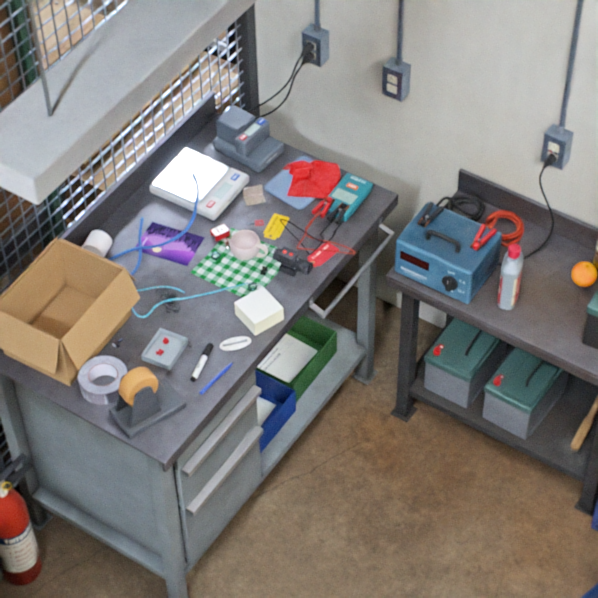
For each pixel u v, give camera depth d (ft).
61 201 15.537
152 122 15.999
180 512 15.006
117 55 8.251
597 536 16.617
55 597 16.217
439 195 16.966
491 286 15.680
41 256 14.497
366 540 16.624
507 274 15.072
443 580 16.294
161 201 15.827
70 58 8.241
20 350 14.069
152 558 15.829
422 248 15.359
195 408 14.120
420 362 17.521
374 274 16.728
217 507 15.629
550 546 16.545
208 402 14.162
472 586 16.242
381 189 15.899
